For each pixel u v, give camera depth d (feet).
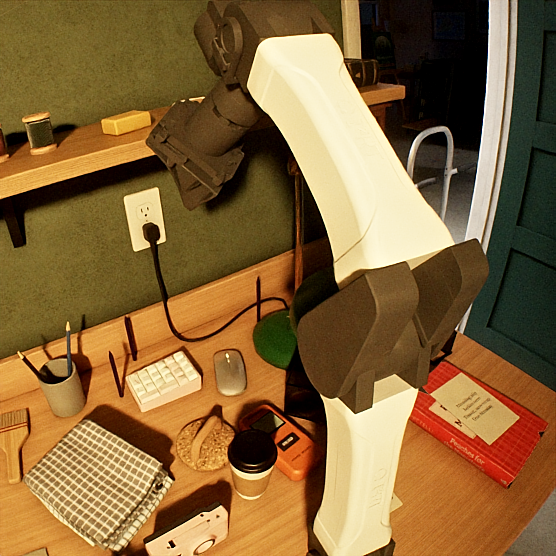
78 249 2.497
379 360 0.749
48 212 2.339
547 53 3.156
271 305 3.007
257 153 2.700
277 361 2.416
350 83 0.828
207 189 1.572
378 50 16.967
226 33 0.999
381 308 0.627
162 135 1.401
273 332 2.598
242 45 0.962
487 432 1.551
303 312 1.517
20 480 2.013
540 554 2.666
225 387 2.343
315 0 2.401
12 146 2.068
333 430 0.988
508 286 4.548
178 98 2.351
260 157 2.721
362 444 0.869
